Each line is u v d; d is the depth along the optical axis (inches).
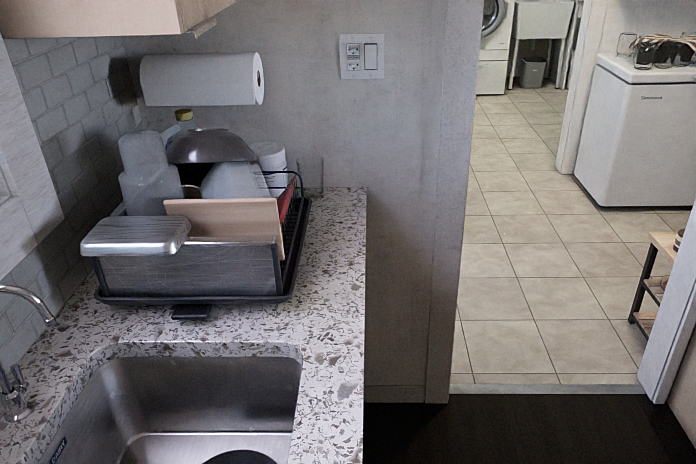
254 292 41.10
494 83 214.36
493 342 90.59
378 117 58.01
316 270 47.36
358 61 54.77
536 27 209.86
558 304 98.98
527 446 72.58
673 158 121.58
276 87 56.65
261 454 40.51
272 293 41.10
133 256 39.70
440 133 58.12
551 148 165.80
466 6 51.51
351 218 55.52
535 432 74.52
